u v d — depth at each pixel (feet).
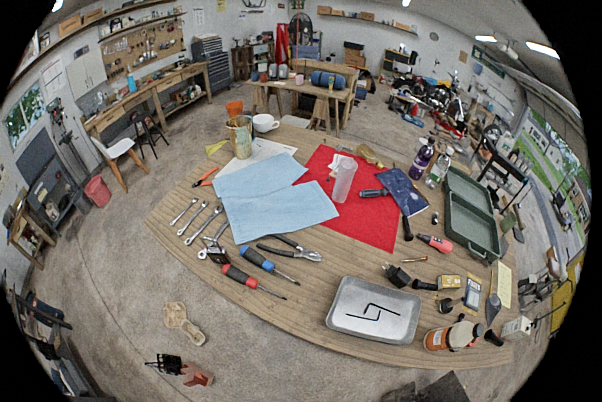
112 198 5.571
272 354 2.990
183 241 1.700
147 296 3.498
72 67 2.486
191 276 4.060
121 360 2.007
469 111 12.504
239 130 2.118
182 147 7.578
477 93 10.709
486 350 0.650
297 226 1.851
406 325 1.130
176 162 6.893
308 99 8.319
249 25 11.812
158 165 6.811
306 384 2.499
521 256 3.477
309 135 2.919
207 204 1.999
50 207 3.436
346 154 2.620
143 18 4.495
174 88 9.528
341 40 15.365
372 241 1.741
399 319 1.179
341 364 2.786
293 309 1.344
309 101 8.371
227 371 2.618
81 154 5.311
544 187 7.354
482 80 9.344
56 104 2.346
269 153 2.596
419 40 11.114
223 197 1.882
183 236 1.737
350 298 1.351
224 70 10.898
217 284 1.452
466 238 1.518
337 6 12.379
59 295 2.262
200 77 10.196
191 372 2.131
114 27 3.349
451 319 1.087
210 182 2.196
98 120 4.557
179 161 6.929
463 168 4.385
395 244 1.710
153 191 5.857
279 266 1.592
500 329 0.729
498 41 3.462
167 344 2.786
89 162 5.958
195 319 3.358
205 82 9.552
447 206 1.916
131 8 3.401
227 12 9.180
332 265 1.598
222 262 1.530
